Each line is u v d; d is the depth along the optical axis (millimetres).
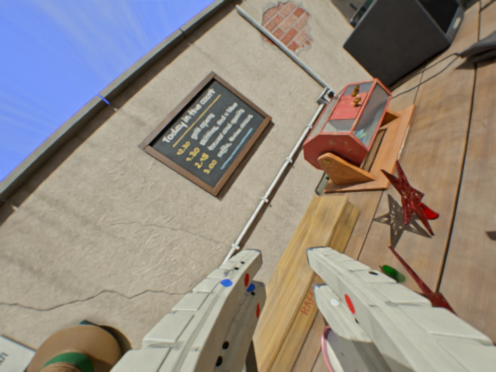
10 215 429
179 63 621
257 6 768
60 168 476
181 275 538
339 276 57
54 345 398
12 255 421
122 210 511
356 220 403
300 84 782
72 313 445
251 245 618
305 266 367
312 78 810
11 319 404
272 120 711
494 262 171
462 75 359
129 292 491
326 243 353
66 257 456
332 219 383
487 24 367
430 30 448
